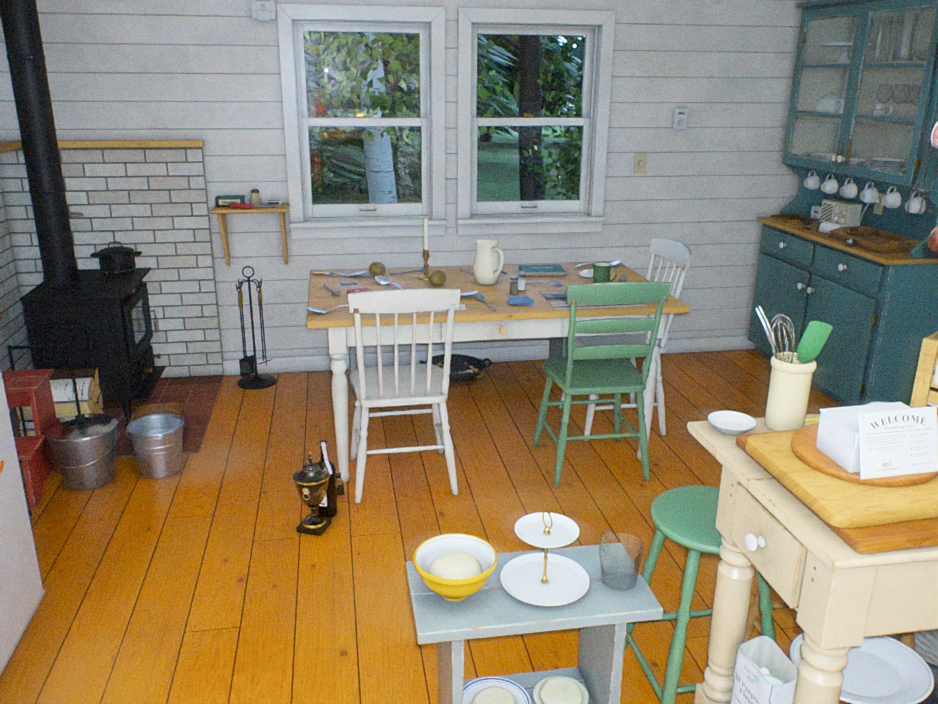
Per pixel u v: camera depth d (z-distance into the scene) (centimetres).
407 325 334.4
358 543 306.5
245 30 420.0
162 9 410.5
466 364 478.5
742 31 462.7
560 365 363.7
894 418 153.2
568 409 342.6
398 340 335.9
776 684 186.3
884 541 140.6
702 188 489.1
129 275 419.8
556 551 212.6
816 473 158.5
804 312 458.4
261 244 456.3
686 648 251.6
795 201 497.0
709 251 503.1
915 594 149.1
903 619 150.6
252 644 251.9
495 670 241.7
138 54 415.3
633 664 244.6
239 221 450.3
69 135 422.1
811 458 161.1
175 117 427.7
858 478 153.8
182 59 419.4
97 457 340.9
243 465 366.7
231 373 476.0
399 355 489.7
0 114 413.6
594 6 444.9
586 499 339.6
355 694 232.0
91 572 287.5
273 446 385.6
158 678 237.5
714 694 196.6
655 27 453.9
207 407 428.6
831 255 429.6
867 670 187.1
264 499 337.6
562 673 222.4
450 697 193.0
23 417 361.3
